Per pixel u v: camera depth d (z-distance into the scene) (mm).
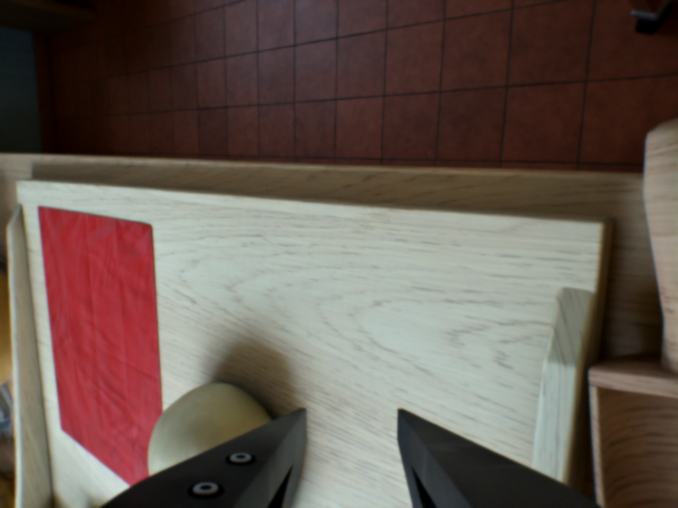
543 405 213
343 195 315
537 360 230
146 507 75
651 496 215
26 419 651
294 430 122
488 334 244
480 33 1036
